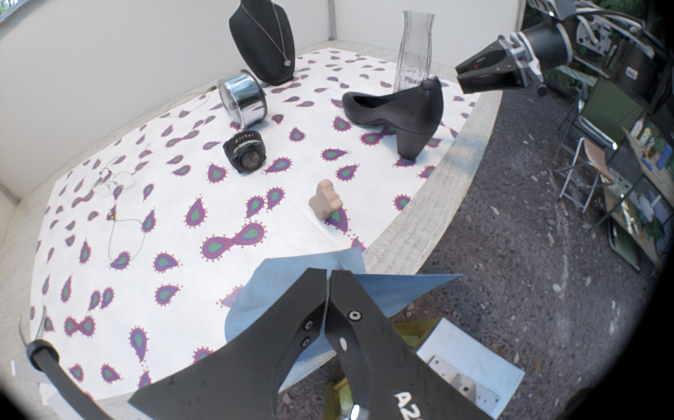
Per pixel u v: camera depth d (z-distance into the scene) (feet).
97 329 0.415
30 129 1.056
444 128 1.149
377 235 0.731
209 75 2.279
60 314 0.395
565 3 0.191
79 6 0.997
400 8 2.019
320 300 0.207
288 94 1.727
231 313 0.508
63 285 0.528
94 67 1.386
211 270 0.690
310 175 1.020
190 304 0.578
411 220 0.752
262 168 1.098
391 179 0.927
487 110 1.242
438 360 0.704
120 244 0.774
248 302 0.563
